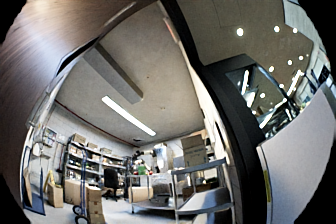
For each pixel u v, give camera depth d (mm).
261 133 514
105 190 2322
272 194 138
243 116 664
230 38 1412
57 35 109
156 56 1629
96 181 2463
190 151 790
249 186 332
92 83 1868
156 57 1645
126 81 1707
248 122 617
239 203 386
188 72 1949
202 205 534
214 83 894
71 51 315
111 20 412
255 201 245
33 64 81
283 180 113
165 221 901
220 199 536
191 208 526
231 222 352
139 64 1720
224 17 1073
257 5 562
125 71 1795
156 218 1031
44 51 100
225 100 750
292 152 115
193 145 804
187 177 2694
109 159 3586
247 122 622
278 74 1969
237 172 465
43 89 248
